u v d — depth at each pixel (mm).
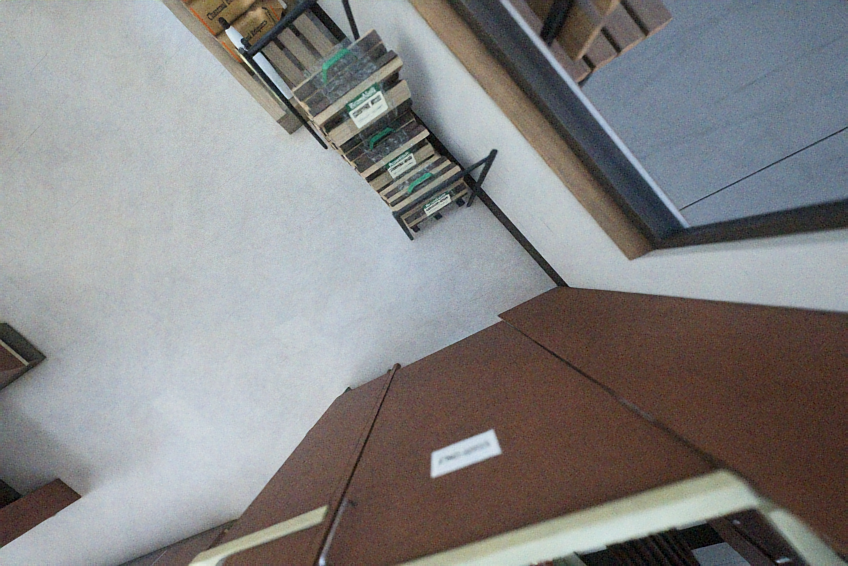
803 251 370
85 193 1441
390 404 952
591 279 955
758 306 479
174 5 1084
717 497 268
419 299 1372
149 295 1545
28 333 1710
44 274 1592
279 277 1430
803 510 228
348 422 986
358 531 467
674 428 350
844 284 361
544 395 558
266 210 1353
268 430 1677
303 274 1411
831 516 217
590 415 446
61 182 1442
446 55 661
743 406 332
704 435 323
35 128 1388
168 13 1195
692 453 315
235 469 1784
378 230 1314
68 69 1300
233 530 678
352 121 794
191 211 1398
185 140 1317
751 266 446
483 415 601
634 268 706
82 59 1282
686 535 1483
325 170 1276
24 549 2259
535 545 306
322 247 1365
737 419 321
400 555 383
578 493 338
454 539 365
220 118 1274
